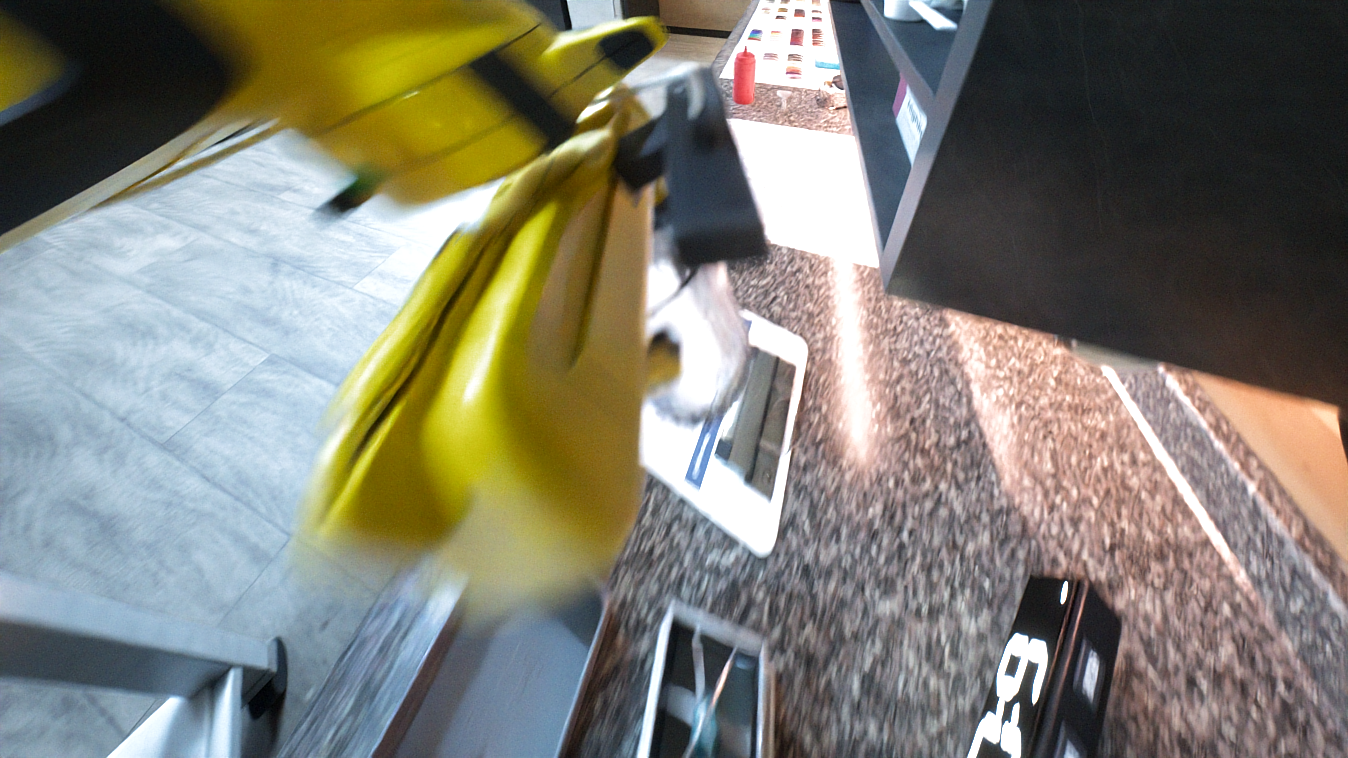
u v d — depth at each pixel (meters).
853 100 0.443
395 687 0.216
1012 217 0.183
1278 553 0.238
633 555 0.260
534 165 0.167
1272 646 0.227
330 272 1.167
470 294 0.096
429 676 0.218
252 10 0.085
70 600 0.372
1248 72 0.131
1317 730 0.204
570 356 0.099
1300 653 0.223
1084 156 0.160
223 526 0.686
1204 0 0.125
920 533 0.269
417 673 0.212
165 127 0.075
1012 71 0.153
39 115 0.061
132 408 0.850
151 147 0.075
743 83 0.831
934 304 0.225
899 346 0.383
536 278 0.101
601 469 0.085
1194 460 0.288
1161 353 0.194
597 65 0.149
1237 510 0.260
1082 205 0.170
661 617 0.237
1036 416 0.330
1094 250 0.179
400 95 0.099
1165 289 0.177
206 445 0.790
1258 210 0.150
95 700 0.535
